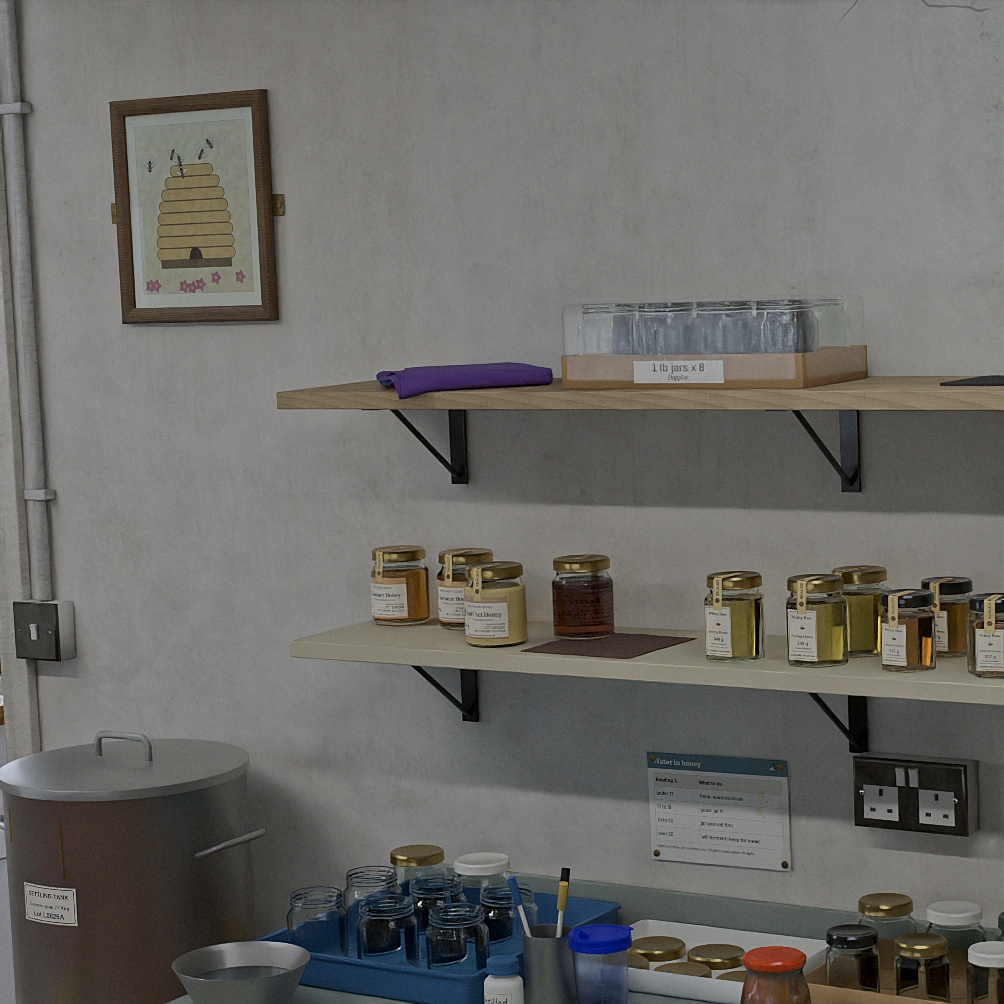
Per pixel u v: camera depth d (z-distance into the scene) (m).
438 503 3.444
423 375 3.144
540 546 3.363
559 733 3.378
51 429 3.806
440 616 3.339
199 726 3.715
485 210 3.350
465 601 3.189
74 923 3.370
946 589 2.953
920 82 3.003
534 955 3.021
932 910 2.991
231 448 3.625
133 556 3.747
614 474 3.289
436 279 3.404
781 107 3.103
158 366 3.681
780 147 3.110
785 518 3.163
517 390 3.092
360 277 3.471
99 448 3.759
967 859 3.081
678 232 3.199
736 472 3.192
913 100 3.010
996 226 2.972
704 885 3.284
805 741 3.182
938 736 3.084
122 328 3.710
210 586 3.675
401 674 3.508
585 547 3.325
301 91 3.489
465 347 3.392
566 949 3.023
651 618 3.283
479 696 3.441
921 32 2.995
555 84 3.271
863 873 3.159
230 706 3.679
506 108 3.315
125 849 3.353
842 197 3.073
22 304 3.778
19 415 3.838
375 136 3.431
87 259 3.732
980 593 3.034
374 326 3.468
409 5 3.379
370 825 3.566
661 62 3.185
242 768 3.468
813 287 3.107
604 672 3.049
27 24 3.743
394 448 3.473
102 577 3.785
